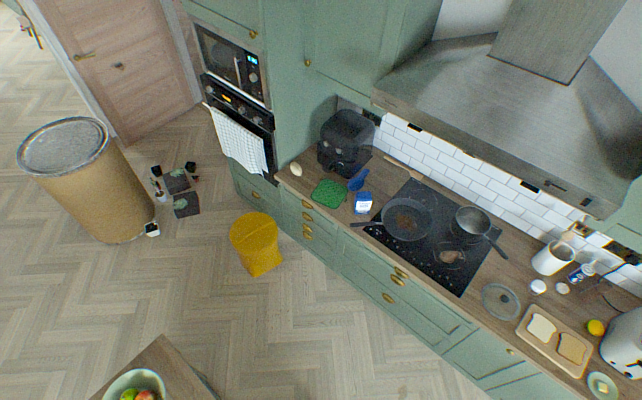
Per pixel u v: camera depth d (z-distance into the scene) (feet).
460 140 3.954
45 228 9.537
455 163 6.182
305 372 7.352
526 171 3.630
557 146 3.486
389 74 4.503
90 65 9.271
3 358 7.486
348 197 6.526
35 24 8.721
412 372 7.365
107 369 7.365
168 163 11.078
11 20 16.917
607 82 3.863
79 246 9.196
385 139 7.027
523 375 5.402
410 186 6.677
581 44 3.270
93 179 7.431
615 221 3.802
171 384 4.574
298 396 7.076
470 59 3.965
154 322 7.979
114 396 4.356
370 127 6.282
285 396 7.075
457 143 4.007
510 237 6.005
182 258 8.996
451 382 7.252
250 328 7.909
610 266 5.351
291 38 5.111
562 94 3.551
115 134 11.810
